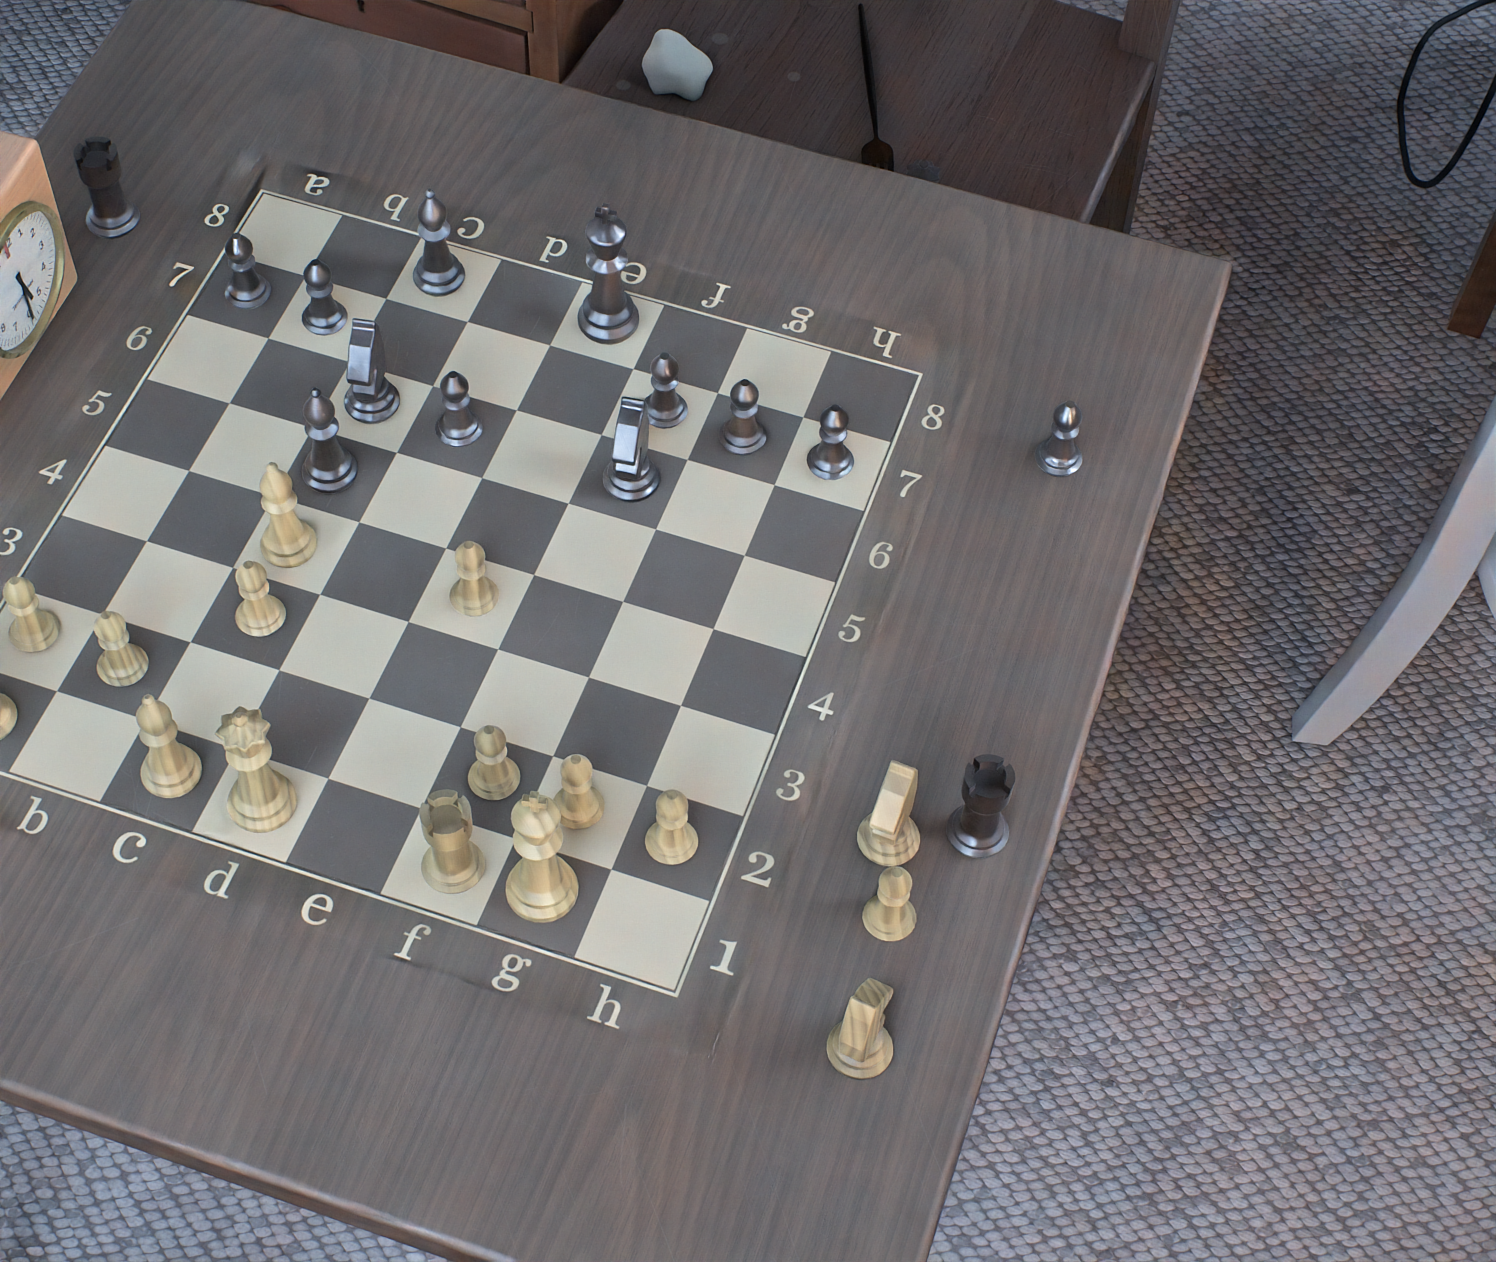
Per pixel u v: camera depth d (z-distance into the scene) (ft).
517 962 3.752
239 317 4.472
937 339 4.480
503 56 6.314
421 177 4.681
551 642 4.085
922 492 4.281
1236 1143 6.115
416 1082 3.638
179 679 4.028
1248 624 7.005
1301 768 6.737
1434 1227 6.003
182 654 4.055
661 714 4.010
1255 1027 6.295
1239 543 7.167
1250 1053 6.254
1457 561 6.007
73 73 8.159
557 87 4.827
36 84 8.126
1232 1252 5.956
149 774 3.879
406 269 4.547
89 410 4.343
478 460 4.298
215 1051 3.659
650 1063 3.663
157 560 4.162
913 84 6.092
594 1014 3.705
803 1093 3.641
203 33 4.891
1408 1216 6.018
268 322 4.467
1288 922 6.468
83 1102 3.608
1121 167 6.534
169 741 3.801
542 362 4.428
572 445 4.322
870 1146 3.597
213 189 4.652
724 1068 3.661
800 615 4.127
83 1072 3.635
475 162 4.707
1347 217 7.916
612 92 6.053
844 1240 3.515
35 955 3.741
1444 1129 6.148
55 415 4.335
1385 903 6.506
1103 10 8.444
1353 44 8.376
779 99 6.052
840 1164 3.580
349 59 4.859
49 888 3.806
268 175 4.675
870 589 4.161
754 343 4.464
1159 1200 6.027
